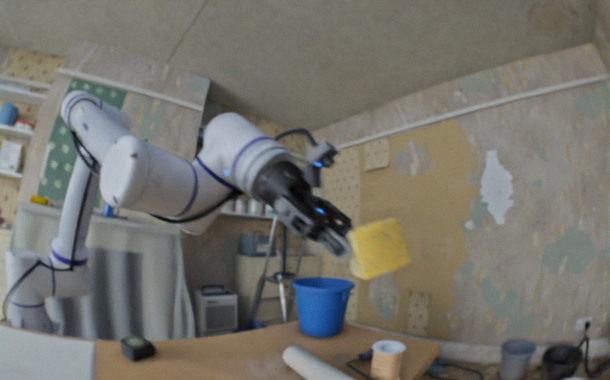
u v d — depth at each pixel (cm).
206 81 200.3
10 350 14.4
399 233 26.3
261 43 160.3
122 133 33.0
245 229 246.9
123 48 144.1
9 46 78.2
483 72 152.7
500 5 84.7
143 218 151.2
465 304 140.2
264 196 34.5
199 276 204.6
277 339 68.1
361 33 144.5
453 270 155.9
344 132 274.9
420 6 110.3
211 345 57.9
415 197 195.8
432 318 157.9
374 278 211.3
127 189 23.6
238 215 231.6
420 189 193.3
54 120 107.5
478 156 155.2
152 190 26.8
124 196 23.7
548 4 60.5
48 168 103.8
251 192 35.8
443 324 148.9
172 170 30.1
